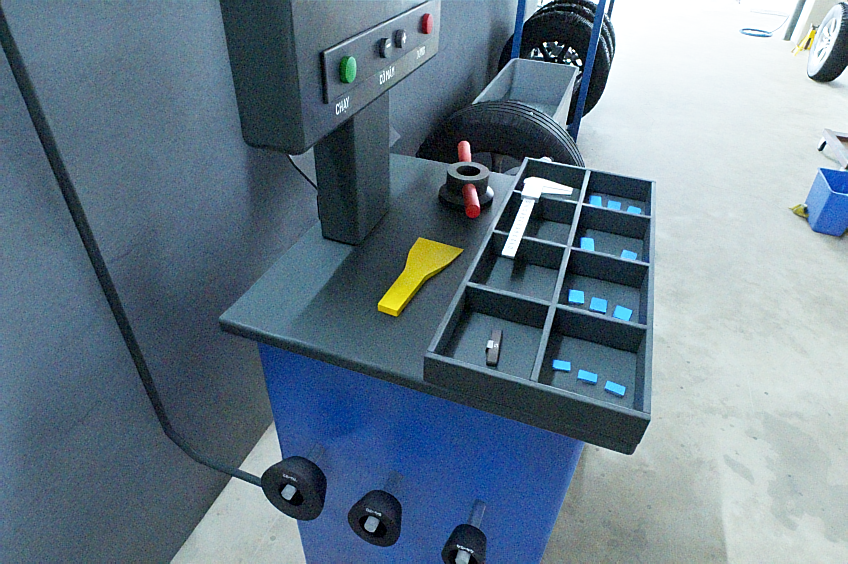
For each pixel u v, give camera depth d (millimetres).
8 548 799
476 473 667
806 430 1581
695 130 3526
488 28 2844
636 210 851
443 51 2219
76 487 901
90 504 941
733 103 4013
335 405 690
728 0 7924
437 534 792
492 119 1654
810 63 4696
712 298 2080
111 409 937
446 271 710
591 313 592
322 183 705
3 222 682
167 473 1132
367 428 695
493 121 1652
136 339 956
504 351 594
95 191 802
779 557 1273
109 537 1007
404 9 653
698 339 1888
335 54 510
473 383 529
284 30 441
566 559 1257
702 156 3186
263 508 1334
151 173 898
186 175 978
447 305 654
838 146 3044
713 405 1648
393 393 633
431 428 646
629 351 599
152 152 889
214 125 1017
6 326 718
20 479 793
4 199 676
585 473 1444
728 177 2965
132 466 1023
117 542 1031
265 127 501
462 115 1709
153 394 1001
